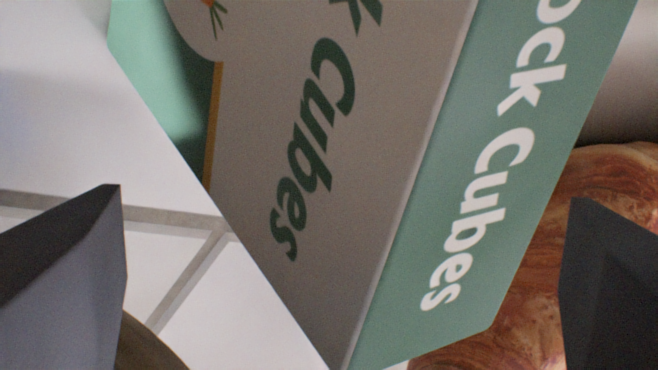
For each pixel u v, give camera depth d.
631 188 0.283
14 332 0.085
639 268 0.094
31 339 0.089
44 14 0.201
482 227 0.164
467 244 0.165
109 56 0.215
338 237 0.165
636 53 0.305
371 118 0.152
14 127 0.215
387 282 0.161
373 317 0.165
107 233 0.108
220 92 0.182
